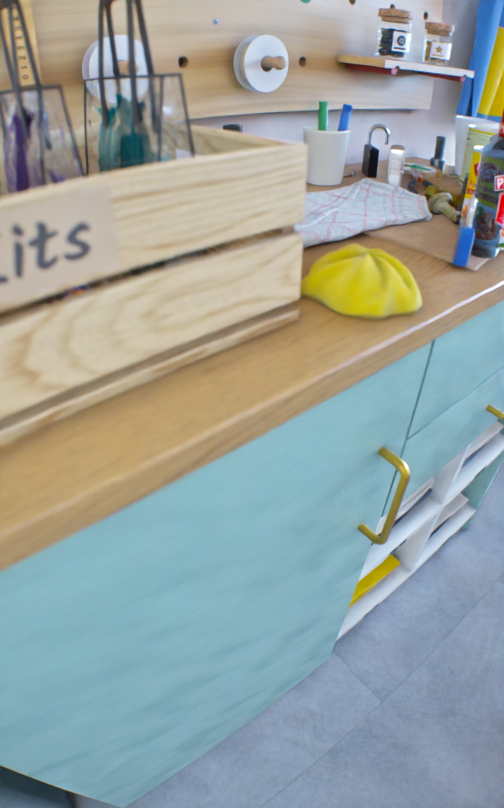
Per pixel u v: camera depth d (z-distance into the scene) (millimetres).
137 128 288
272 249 301
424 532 933
